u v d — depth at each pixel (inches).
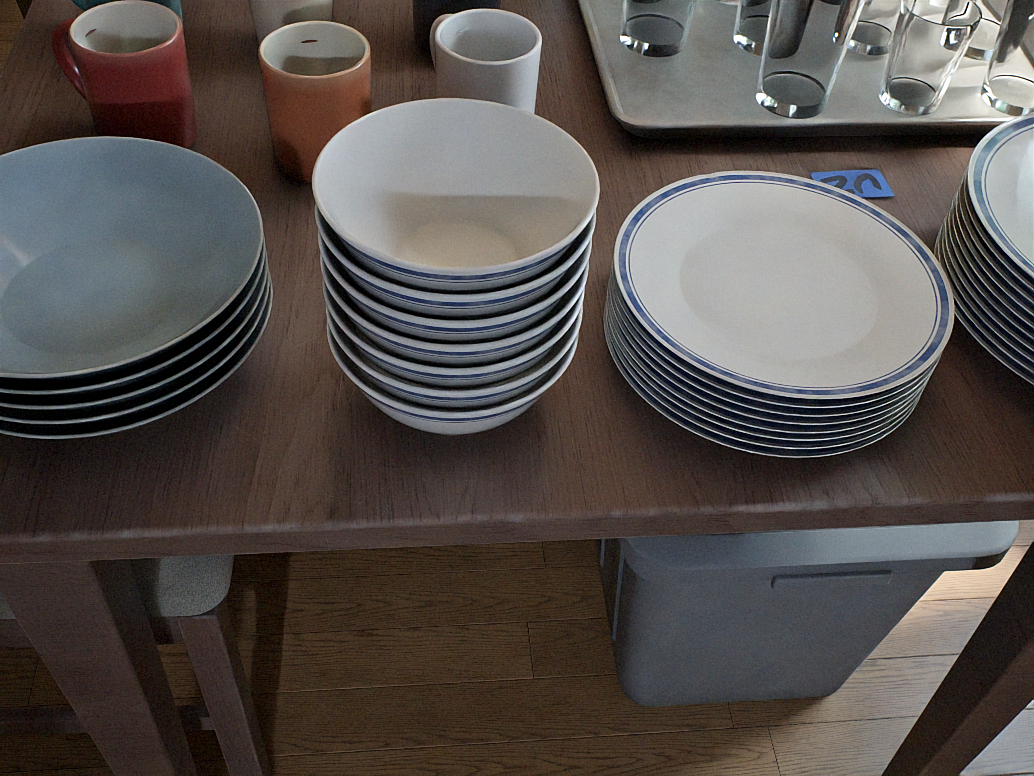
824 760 52.18
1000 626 38.94
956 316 30.40
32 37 37.71
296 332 28.52
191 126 33.36
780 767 51.82
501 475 25.64
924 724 45.36
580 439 26.54
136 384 24.68
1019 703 40.92
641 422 27.03
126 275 26.37
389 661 54.50
